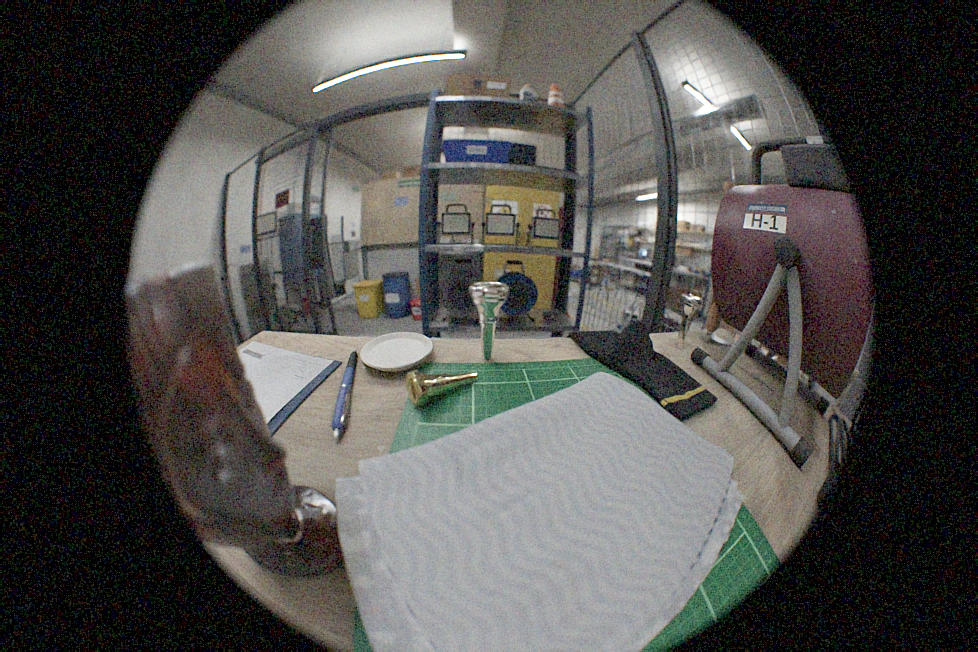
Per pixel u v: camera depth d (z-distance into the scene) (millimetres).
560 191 1244
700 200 3089
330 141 961
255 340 200
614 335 282
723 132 1109
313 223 1186
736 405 123
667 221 545
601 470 93
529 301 1281
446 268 3031
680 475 74
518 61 1253
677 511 53
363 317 2648
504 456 104
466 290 1201
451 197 2617
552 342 278
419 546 51
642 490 74
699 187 2997
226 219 858
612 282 6623
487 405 160
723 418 115
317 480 72
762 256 100
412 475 87
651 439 107
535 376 200
